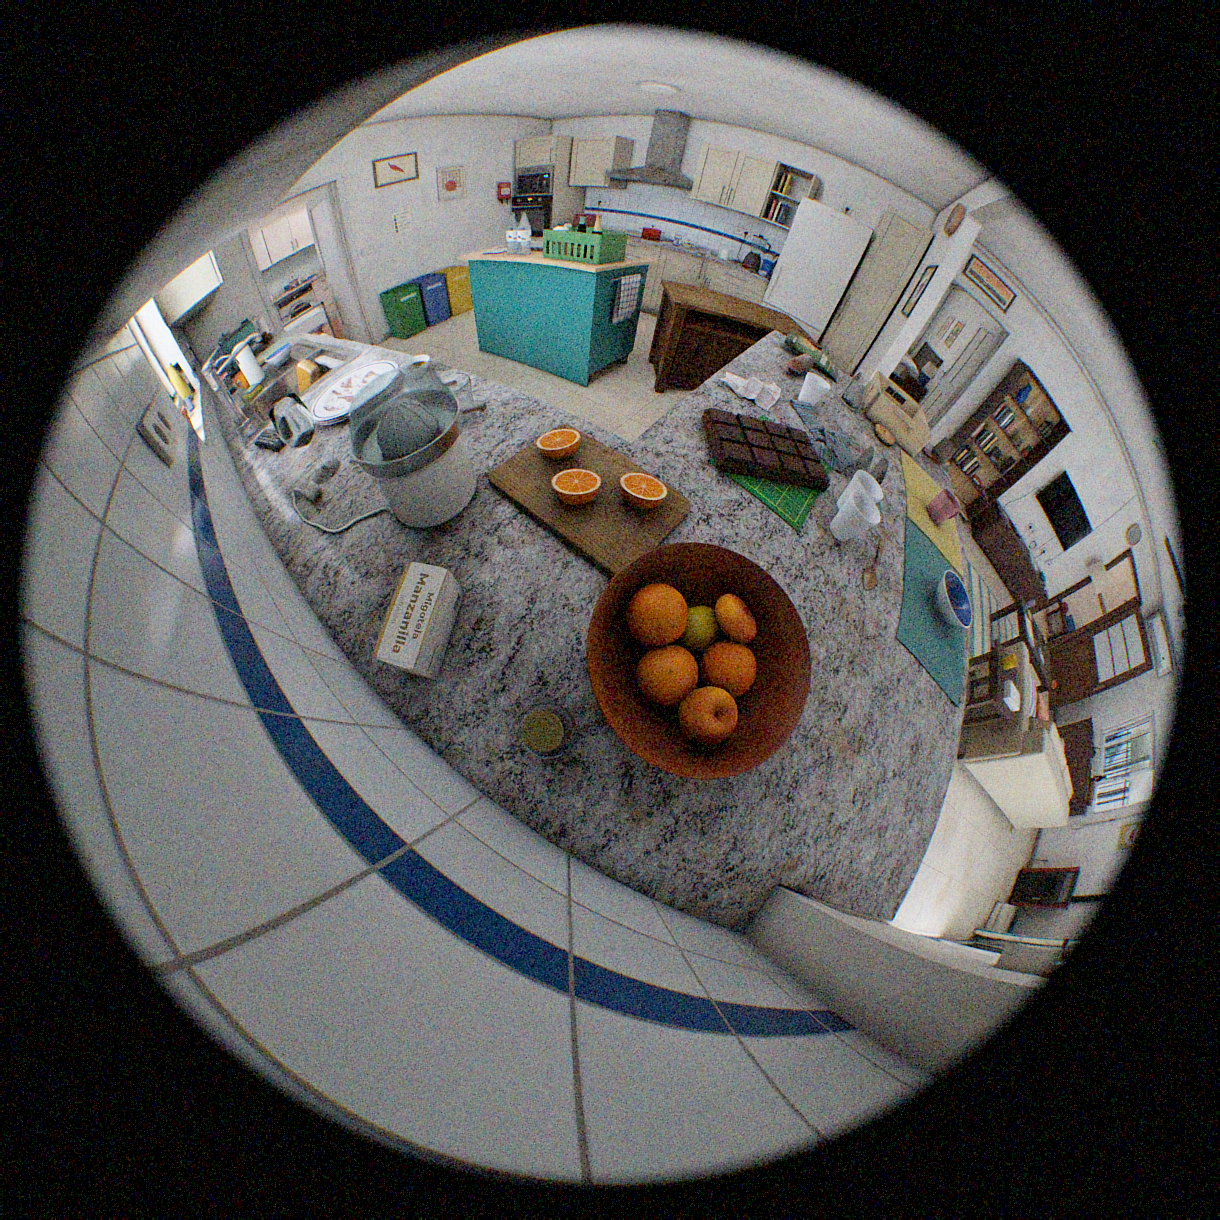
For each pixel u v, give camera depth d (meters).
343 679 0.323
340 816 0.131
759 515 0.567
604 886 0.297
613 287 1.414
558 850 0.336
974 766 1.087
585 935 0.174
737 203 1.283
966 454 1.774
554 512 0.504
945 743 0.431
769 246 1.587
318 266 1.937
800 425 0.715
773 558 0.535
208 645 0.119
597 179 1.485
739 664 0.378
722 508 0.562
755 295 1.946
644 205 1.807
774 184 0.943
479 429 0.585
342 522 0.484
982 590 1.890
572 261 1.211
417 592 0.374
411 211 1.237
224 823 0.054
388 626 0.355
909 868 0.330
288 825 0.089
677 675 0.369
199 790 0.052
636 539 0.499
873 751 0.421
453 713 0.398
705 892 0.334
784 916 0.277
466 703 0.405
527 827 0.351
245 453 0.542
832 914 0.229
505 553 0.488
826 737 0.427
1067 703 1.165
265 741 0.121
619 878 0.338
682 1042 0.070
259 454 0.541
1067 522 1.000
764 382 0.760
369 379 0.625
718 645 0.403
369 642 0.417
